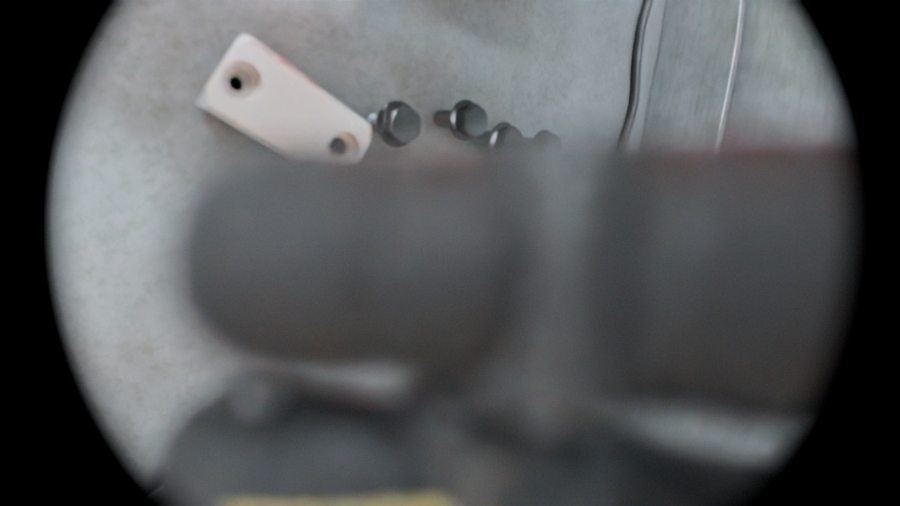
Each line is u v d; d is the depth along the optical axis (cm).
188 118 11.0
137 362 11.8
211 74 11.1
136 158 10.4
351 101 14.3
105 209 10.1
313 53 12.9
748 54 23.3
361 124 12.2
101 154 9.7
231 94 10.2
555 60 20.5
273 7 11.6
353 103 14.3
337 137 13.2
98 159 9.7
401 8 14.3
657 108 27.7
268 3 11.5
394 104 13.1
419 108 16.2
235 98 9.7
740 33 22.8
